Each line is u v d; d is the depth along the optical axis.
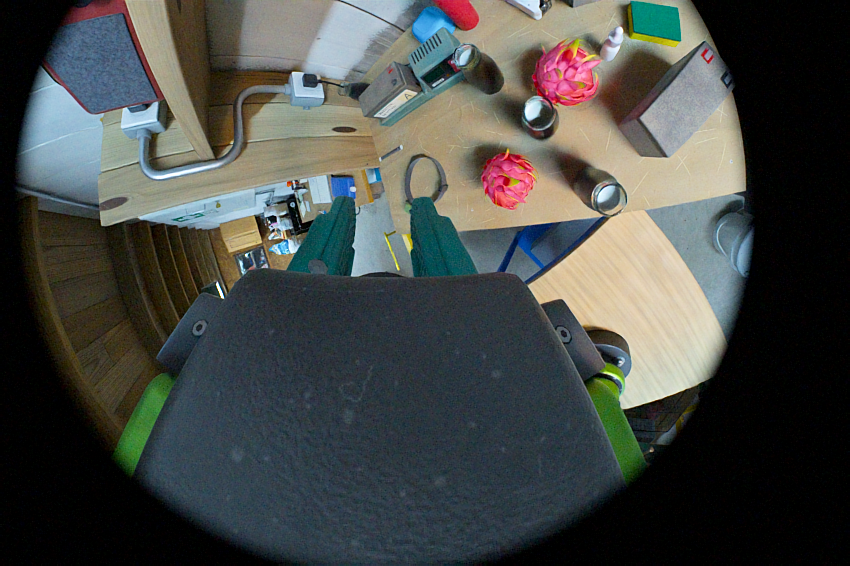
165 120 0.220
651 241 0.130
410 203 0.498
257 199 2.013
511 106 0.276
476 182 0.375
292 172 0.417
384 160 0.584
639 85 0.097
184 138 0.257
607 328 0.187
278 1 0.213
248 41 0.272
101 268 0.381
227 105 0.322
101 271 0.375
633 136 0.118
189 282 1.515
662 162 0.097
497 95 0.289
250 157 0.355
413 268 0.087
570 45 0.116
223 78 0.312
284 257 4.022
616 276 0.184
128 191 0.171
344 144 0.523
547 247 0.712
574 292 0.253
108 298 0.376
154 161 0.212
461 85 0.337
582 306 0.238
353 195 0.714
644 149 0.107
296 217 2.469
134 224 0.814
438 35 0.269
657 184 0.109
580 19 0.125
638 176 0.134
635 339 0.131
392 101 0.399
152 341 0.568
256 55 0.321
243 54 0.299
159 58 0.070
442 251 0.063
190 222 0.888
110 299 0.384
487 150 0.338
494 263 1.195
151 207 0.205
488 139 0.331
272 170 0.386
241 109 0.344
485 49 0.271
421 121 0.443
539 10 0.156
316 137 0.469
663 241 0.111
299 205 1.474
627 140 0.138
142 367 0.396
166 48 0.068
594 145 0.184
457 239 0.069
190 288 1.507
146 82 0.094
